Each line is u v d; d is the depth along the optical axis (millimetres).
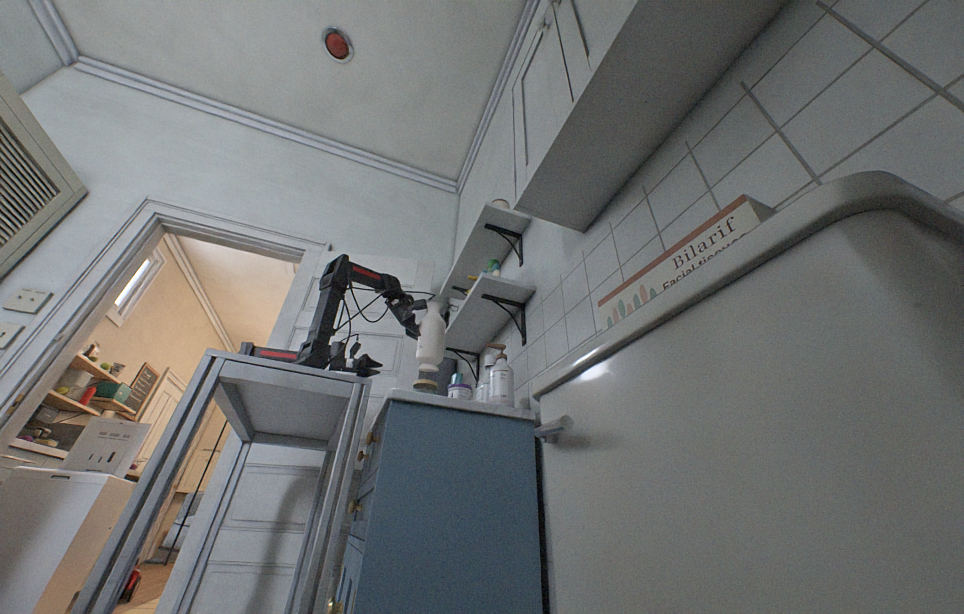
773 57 513
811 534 202
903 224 207
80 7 2126
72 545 1700
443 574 661
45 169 1682
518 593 688
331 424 1168
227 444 1553
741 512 239
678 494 285
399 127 2675
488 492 764
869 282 202
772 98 500
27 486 1687
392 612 608
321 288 1094
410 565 650
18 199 1600
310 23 2142
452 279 1620
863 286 203
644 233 692
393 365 1837
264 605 1281
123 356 3533
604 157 732
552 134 725
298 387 757
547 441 458
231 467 1224
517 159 925
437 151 2831
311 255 2169
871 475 184
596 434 393
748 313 262
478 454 798
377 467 754
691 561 263
